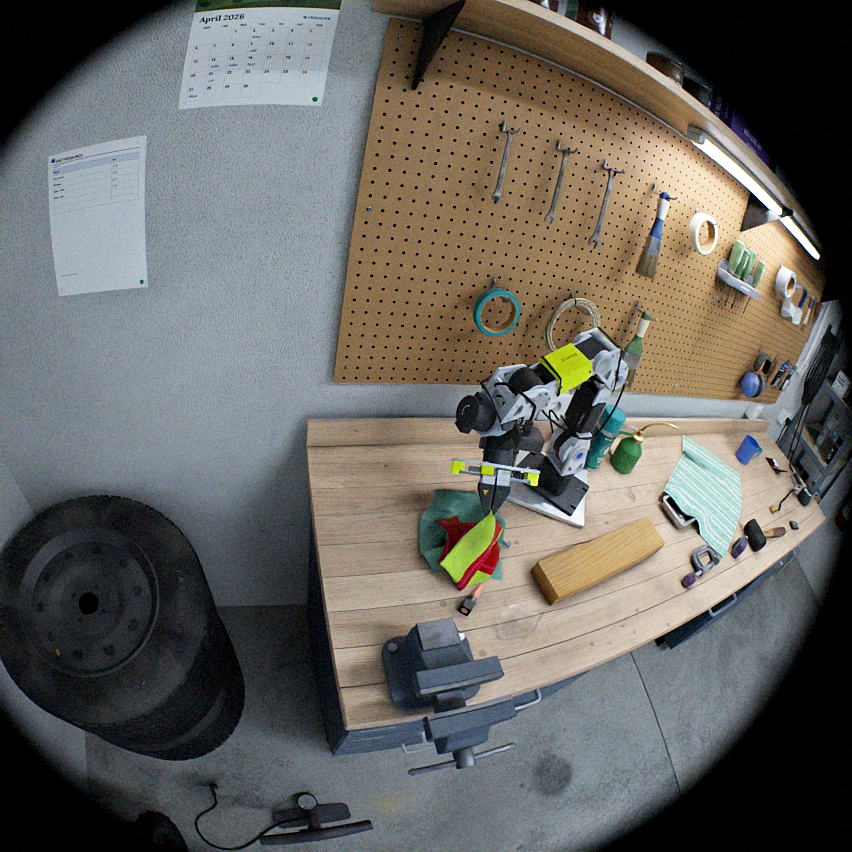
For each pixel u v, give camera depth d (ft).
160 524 3.062
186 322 2.518
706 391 3.953
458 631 2.223
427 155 2.045
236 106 1.704
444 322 2.822
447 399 3.386
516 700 2.665
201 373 2.792
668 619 2.394
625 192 2.304
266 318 2.637
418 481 3.136
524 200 2.305
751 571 2.760
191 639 2.442
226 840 2.592
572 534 2.941
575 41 1.177
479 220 2.366
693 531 3.099
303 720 4.037
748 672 4.480
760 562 2.850
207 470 3.394
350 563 2.535
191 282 2.351
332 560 2.531
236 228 2.201
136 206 1.929
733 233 2.574
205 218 2.110
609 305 2.946
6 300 1.971
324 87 1.734
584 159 2.128
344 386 3.116
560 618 2.392
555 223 2.435
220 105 1.672
